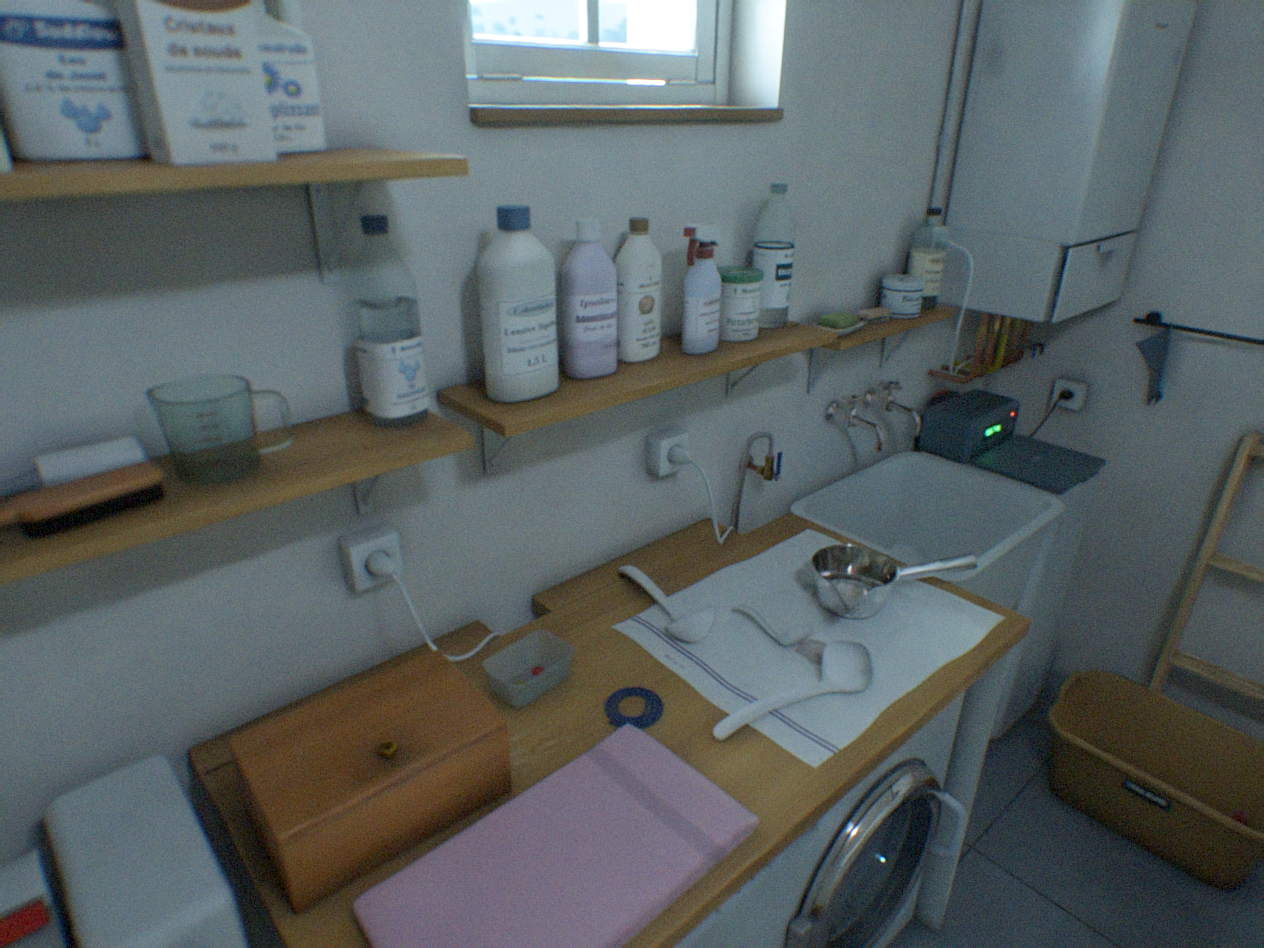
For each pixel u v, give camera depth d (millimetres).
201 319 1012
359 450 1048
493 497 1419
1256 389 2107
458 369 1286
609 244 1410
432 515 1344
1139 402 2325
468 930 908
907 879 1639
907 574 1517
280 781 965
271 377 1093
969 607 1534
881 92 1785
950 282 2167
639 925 925
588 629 1462
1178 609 2257
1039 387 2529
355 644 1325
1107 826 2162
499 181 1227
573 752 1185
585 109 1265
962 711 1654
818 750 1191
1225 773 2184
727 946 1184
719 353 1468
